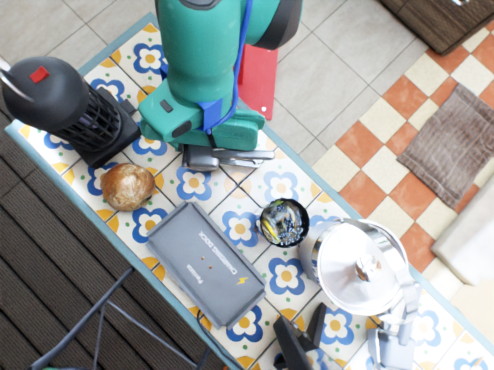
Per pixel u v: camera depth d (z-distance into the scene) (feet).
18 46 4.715
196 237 1.783
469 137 4.917
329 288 1.416
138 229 1.814
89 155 1.752
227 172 1.899
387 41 5.110
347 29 5.099
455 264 4.382
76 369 1.951
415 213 4.694
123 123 1.792
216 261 1.770
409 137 4.875
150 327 4.227
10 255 4.259
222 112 1.232
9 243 4.282
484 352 1.829
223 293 1.746
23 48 4.715
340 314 1.810
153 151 1.889
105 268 4.331
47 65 1.225
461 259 4.399
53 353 2.183
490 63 5.163
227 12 0.820
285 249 1.850
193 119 1.162
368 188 4.709
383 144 4.831
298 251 1.853
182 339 4.229
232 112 1.285
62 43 4.765
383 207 4.678
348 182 4.705
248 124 1.395
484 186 4.764
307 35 5.038
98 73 1.944
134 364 4.146
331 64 4.986
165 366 4.168
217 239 1.789
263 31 1.114
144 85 1.951
